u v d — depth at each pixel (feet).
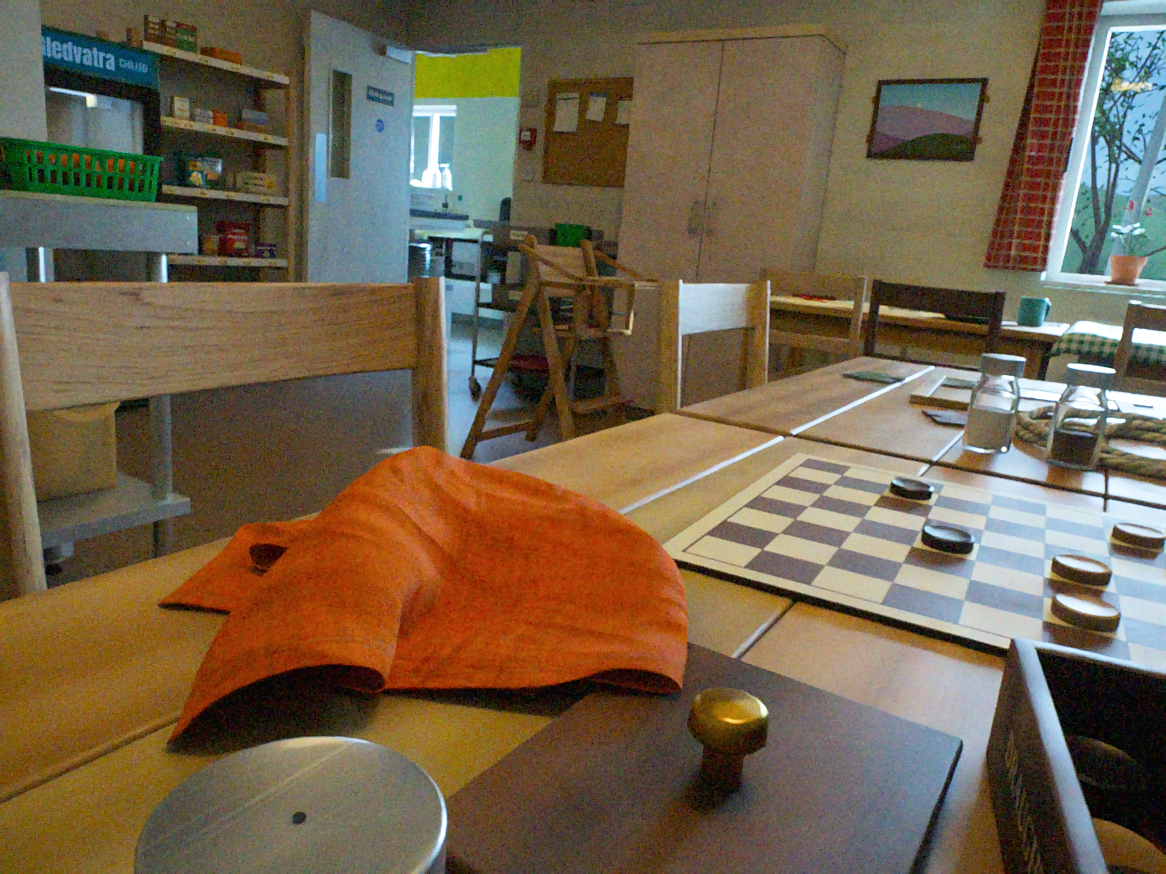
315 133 15.457
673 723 0.904
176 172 13.854
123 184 5.136
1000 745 0.883
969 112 12.069
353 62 16.004
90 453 5.747
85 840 0.717
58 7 11.930
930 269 12.679
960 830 0.827
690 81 12.959
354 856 0.326
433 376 2.310
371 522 1.124
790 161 12.330
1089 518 1.912
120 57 10.980
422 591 1.119
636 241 13.839
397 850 0.331
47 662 0.984
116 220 4.995
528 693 0.997
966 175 12.241
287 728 0.897
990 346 7.642
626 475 1.986
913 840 0.752
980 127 12.058
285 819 0.343
